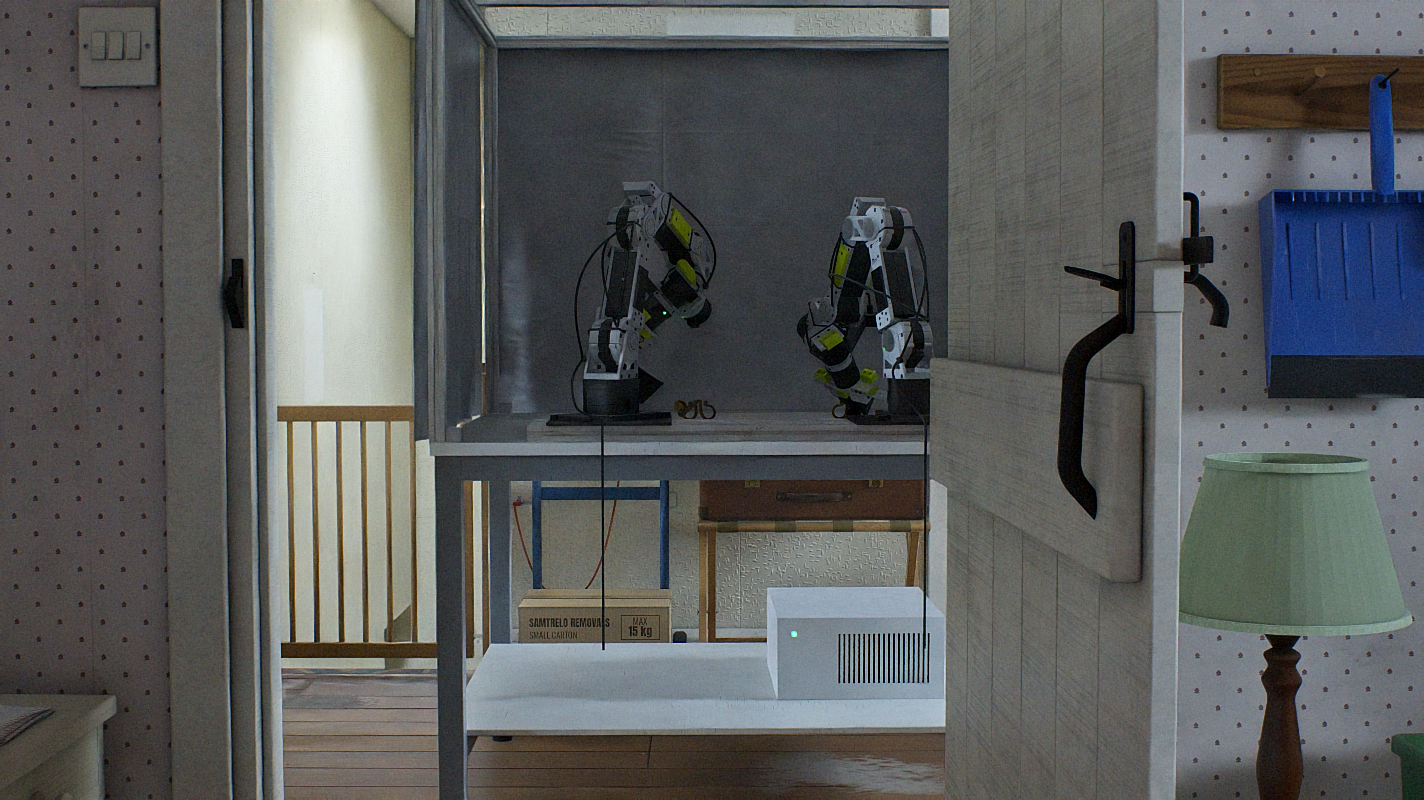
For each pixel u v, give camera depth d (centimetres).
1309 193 184.4
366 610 493.3
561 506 486.9
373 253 777.3
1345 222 187.9
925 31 481.5
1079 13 130.4
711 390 419.2
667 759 399.0
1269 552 165.6
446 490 320.7
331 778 381.7
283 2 610.2
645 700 352.8
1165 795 113.3
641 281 332.9
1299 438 191.1
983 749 169.0
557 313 417.7
